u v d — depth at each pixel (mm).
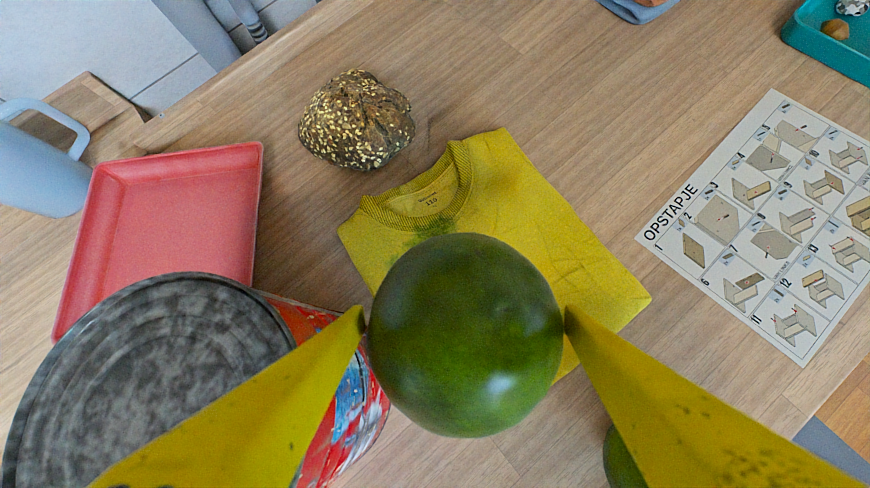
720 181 317
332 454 172
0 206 394
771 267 290
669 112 344
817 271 286
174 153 353
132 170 366
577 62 373
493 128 359
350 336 113
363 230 311
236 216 349
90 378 155
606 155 337
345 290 323
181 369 152
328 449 163
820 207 301
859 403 1010
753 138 326
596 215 320
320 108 342
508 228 295
